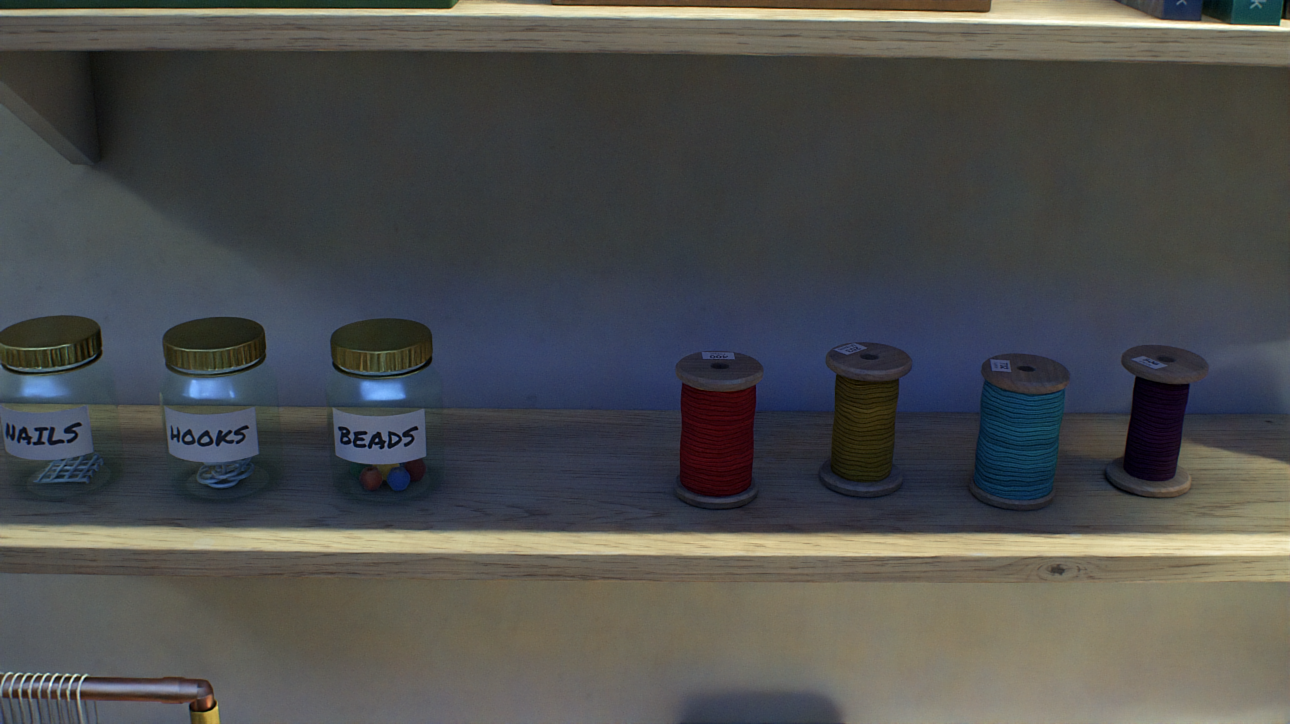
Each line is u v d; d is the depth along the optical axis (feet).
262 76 3.479
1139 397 3.316
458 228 3.619
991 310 3.713
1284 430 3.710
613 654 4.058
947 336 3.736
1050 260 3.667
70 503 3.223
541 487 3.345
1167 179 3.596
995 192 3.603
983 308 3.711
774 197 3.602
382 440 3.175
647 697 4.109
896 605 4.014
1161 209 3.623
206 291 3.669
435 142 3.542
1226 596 4.020
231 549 3.046
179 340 3.171
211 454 3.181
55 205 3.584
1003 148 3.564
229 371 3.162
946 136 3.552
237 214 3.599
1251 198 3.616
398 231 3.620
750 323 3.717
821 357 3.752
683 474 3.287
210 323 3.277
